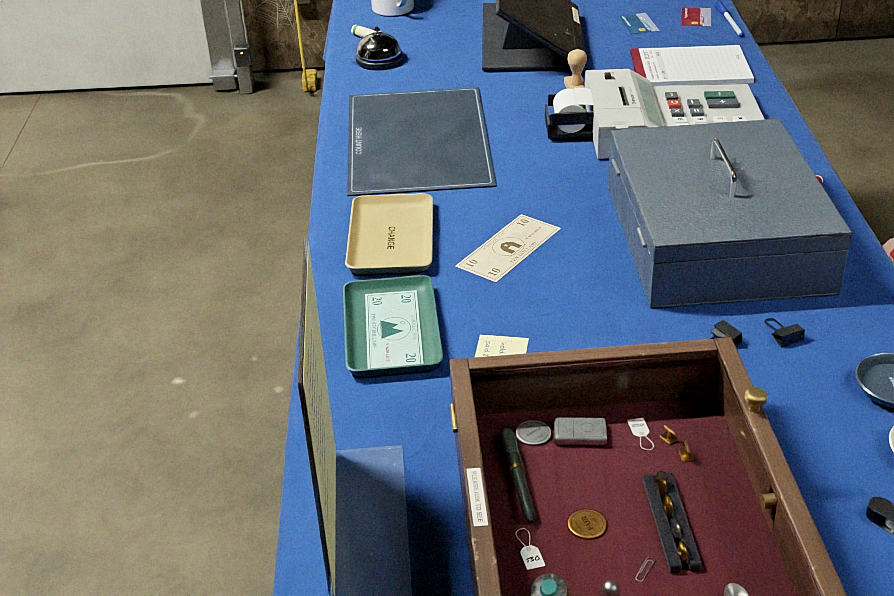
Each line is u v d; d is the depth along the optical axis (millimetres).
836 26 3825
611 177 1696
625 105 1815
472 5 2307
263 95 3705
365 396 1372
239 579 2122
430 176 1772
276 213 3131
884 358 1374
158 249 3011
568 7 2184
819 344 1419
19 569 2163
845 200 1678
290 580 1154
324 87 2050
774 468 1134
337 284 1558
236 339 2694
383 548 1183
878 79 3631
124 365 2632
